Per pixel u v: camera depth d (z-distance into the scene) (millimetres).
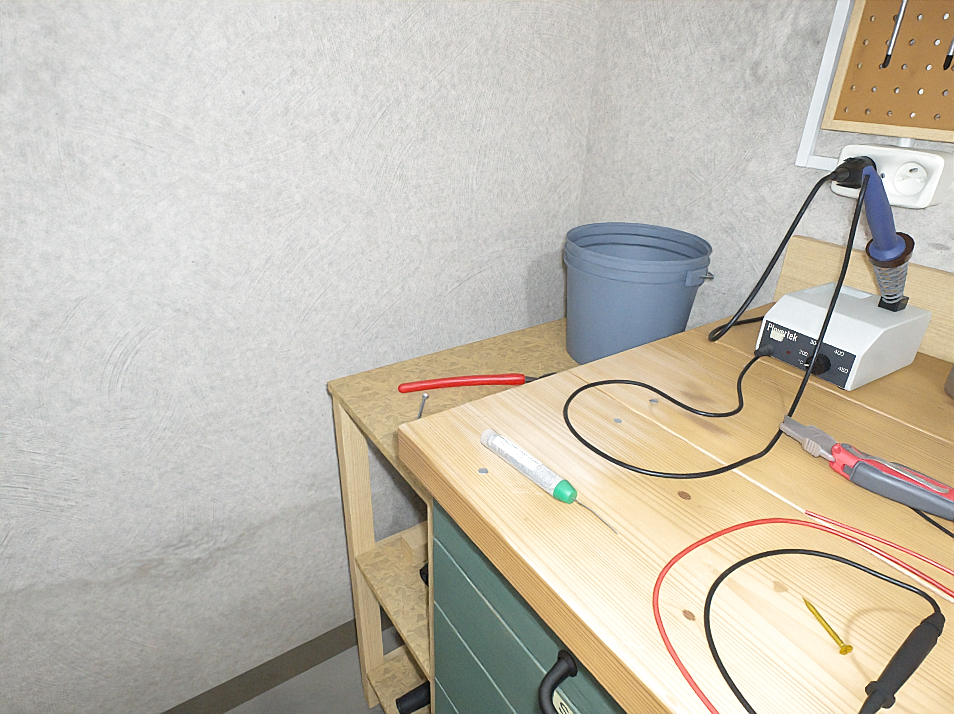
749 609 364
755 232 876
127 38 667
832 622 357
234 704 1186
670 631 349
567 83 1038
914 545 417
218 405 910
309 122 818
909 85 653
